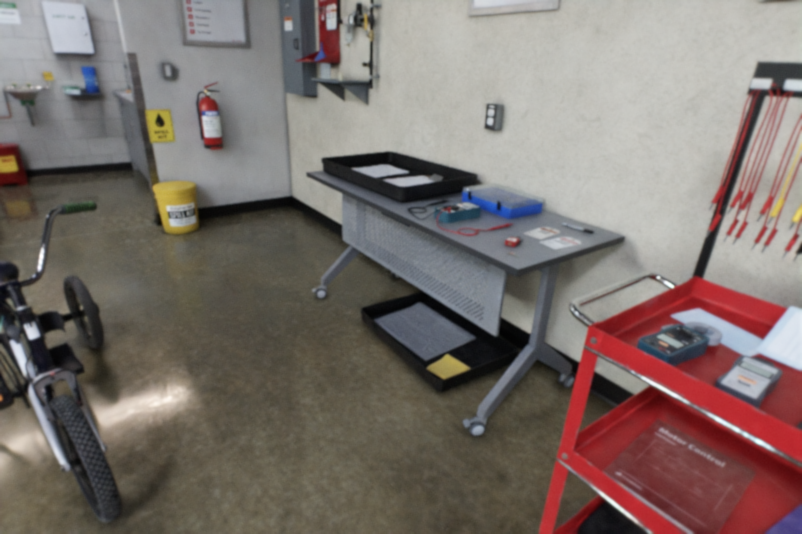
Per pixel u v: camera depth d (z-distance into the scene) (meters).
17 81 4.775
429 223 1.785
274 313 2.592
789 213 1.352
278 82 4.012
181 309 2.599
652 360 0.825
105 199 4.489
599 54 1.713
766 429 0.699
